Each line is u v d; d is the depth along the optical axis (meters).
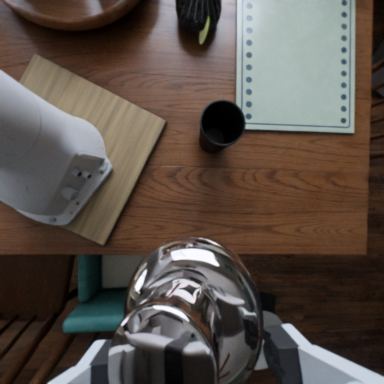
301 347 0.068
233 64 0.375
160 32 0.363
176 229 0.366
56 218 0.330
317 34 0.384
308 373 0.064
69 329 0.416
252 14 0.373
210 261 0.094
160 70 0.363
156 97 0.363
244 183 0.377
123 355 0.061
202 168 0.370
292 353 0.068
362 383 0.051
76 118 0.304
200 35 0.360
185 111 0.367
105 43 0.355
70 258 0.643
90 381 0.065
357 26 0.397
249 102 0.373
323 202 0.391
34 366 1.058
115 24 0.356
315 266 1.196
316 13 0.384
